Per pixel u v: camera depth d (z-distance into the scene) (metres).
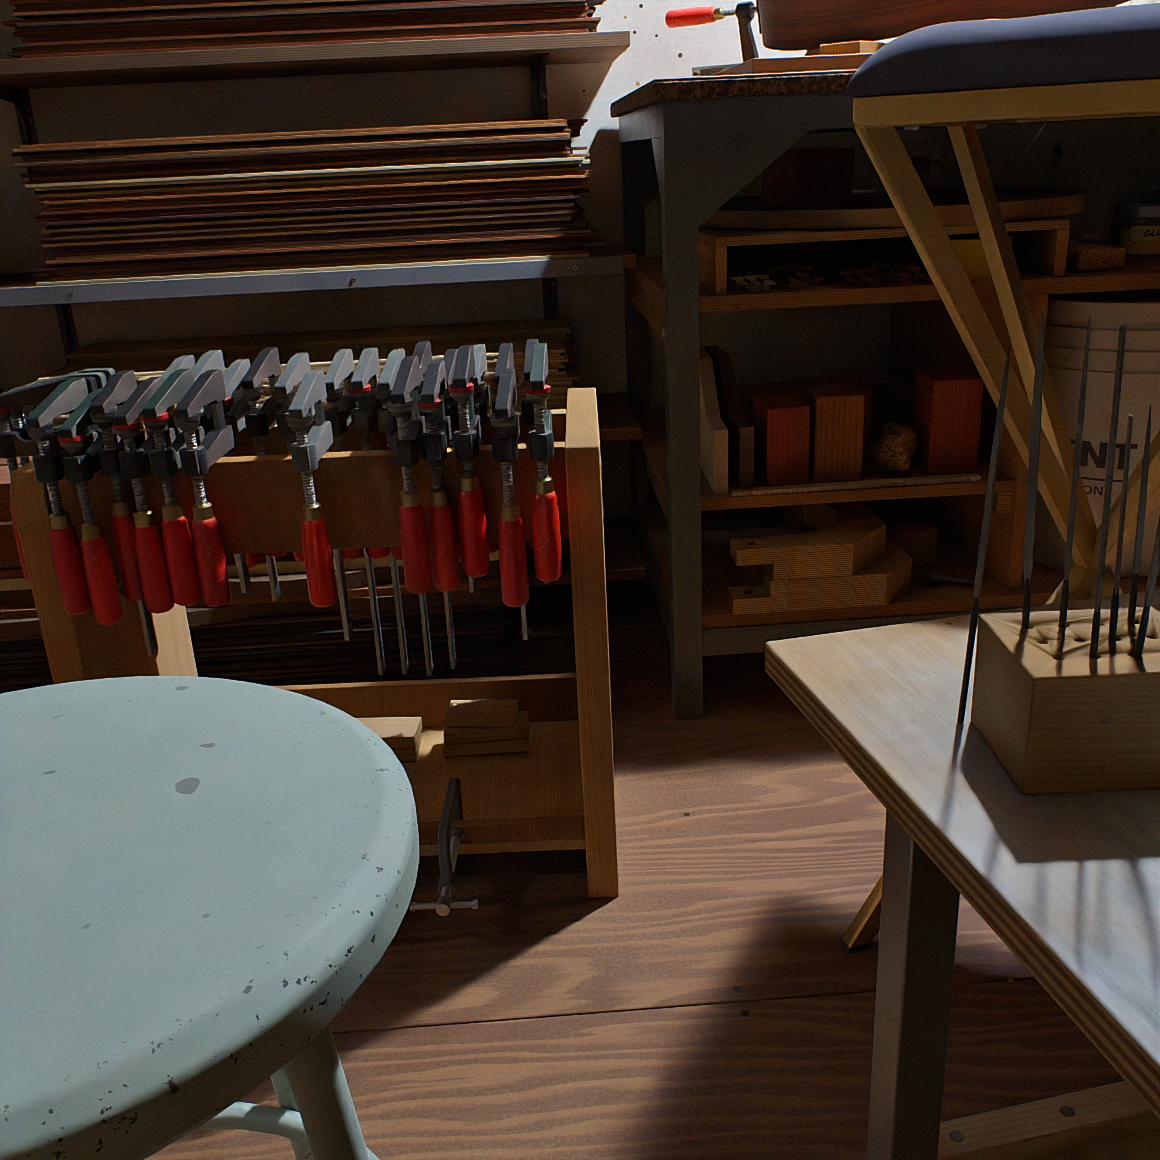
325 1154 0.480
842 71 1.258
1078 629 0.510
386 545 1.056
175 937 0.424
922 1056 0.619
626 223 1.870
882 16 1.397
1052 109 0.763
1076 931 0.402
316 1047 0.466
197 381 1.014
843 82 1.261
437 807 1.231
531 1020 1.019
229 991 0.393
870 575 1.482
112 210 1.590
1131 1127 0.701
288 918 0.430
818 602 1.491
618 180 1.875
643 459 1.811
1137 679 0.467
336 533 1.051
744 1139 0.886
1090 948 0.394
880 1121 0.650
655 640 1.796
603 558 1.050
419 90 1.810
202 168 1.581
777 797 1.348
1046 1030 0.979
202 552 1.007
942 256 0.873
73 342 1.912
